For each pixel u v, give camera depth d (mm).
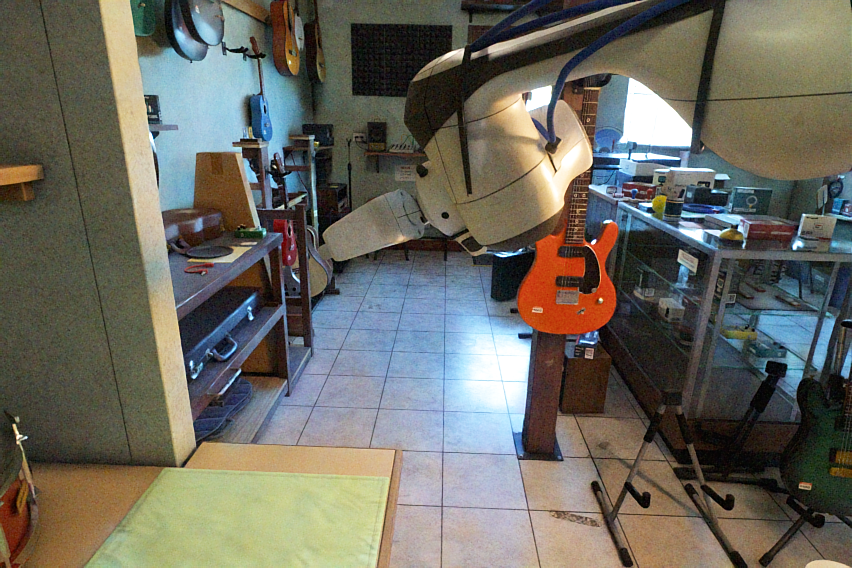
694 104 310
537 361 1938
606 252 1640
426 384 2594
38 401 733
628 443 2157
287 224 2780
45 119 606
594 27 327
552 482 1915
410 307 3631
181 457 772
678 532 1695
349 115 4775
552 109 380
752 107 290
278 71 3410
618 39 323
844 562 1592
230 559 601
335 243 531
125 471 745
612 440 2175
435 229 5096
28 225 649
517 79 372
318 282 3392
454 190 446
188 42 2202
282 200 3478
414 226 598
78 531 638
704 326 1822
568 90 1612
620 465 2018
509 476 1942
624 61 325
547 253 1648
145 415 734
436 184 538
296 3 3700
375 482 733
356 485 726
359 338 3109
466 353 2945
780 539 1593
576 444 2143
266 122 3261
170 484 720
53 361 711
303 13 4371
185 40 2178
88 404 732
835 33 260
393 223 533
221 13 2123
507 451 2087
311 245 3393
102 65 584
